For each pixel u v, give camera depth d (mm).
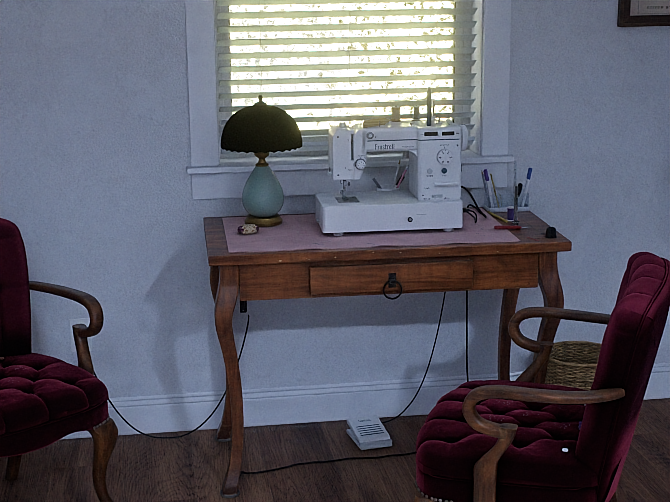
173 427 4262
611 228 4352
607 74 4215
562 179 4280
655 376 4502
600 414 2850
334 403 4333
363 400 4347
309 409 4324
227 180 4082
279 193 3886
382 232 3807
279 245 3658
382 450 4091
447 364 4380
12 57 3899
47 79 3932
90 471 3952
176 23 3952
